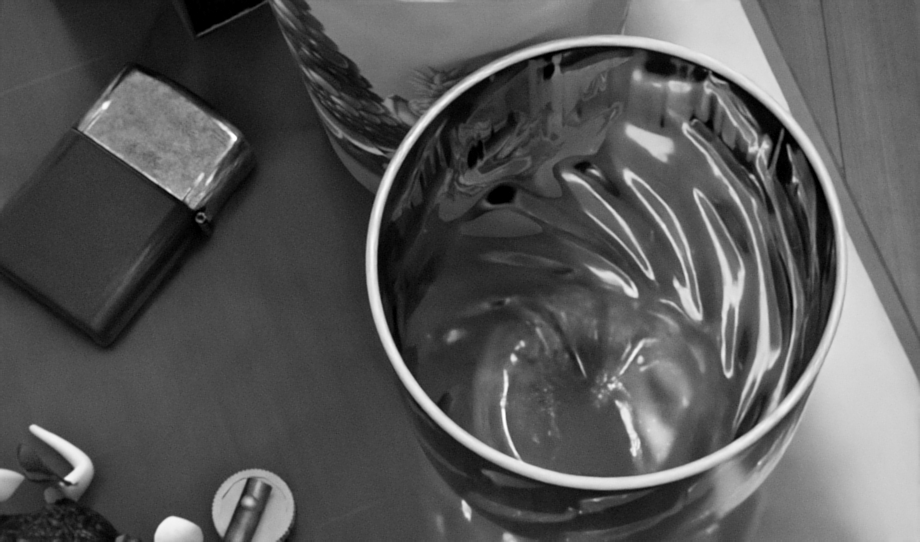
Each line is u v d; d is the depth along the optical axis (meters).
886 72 1.280
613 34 0.416
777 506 0.451
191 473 0.458
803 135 0.369
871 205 1.254
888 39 1.287
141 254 0.463
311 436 0.460
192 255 0.474
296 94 0.485
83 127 0.473
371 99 0.407
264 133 0.483
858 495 0.451
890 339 0.461
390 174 0.371
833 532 0.449
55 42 0.492
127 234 0.464
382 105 0.408
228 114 0.484
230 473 0.458
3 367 0.468
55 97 0.487
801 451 0.454
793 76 0.484
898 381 0.458
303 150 0.481
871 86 1.278
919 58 1.282
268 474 0.450
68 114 0.486
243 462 0.459
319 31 0.384
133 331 0.469
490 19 0.364
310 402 0.462
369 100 0.408
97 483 0.459
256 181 0.479
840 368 0.460
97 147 0.471
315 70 0.413
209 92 0.486
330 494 0.456
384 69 0.388
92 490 0.458
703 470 0.353
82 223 0.465
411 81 0.391
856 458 0.453
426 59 0.379
